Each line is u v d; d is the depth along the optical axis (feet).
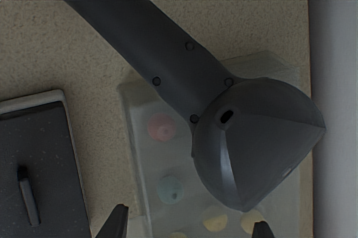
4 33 0.868
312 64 1.203
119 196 1.076
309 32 1.175
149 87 0.999
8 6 0.853
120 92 0.984
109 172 1.046
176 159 1.086
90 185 1.043
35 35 0.888
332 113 1.179
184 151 1.084
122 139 1.025
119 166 1.048
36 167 0.914
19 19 0.867
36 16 0.875
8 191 0.915
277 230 1.266
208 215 1.117
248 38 1.027
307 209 1.271
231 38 1.014
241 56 1.038
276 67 1.075
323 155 1.273
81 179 0.991
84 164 1.020
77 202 0.971
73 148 0.956
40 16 0.877
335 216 1.298
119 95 0.986
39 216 0.916
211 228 1.117
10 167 0.898
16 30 0.873
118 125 1.010
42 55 0.906
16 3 0.855
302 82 1.112
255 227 0.408
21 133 0.879
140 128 1.029
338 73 1.110
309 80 1.118
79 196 0.967
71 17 0.896
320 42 1.143
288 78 1.096
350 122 1.118
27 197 0.887
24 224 0.952
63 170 0.934
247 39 1.027
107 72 0.959
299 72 1.099
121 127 1.014
